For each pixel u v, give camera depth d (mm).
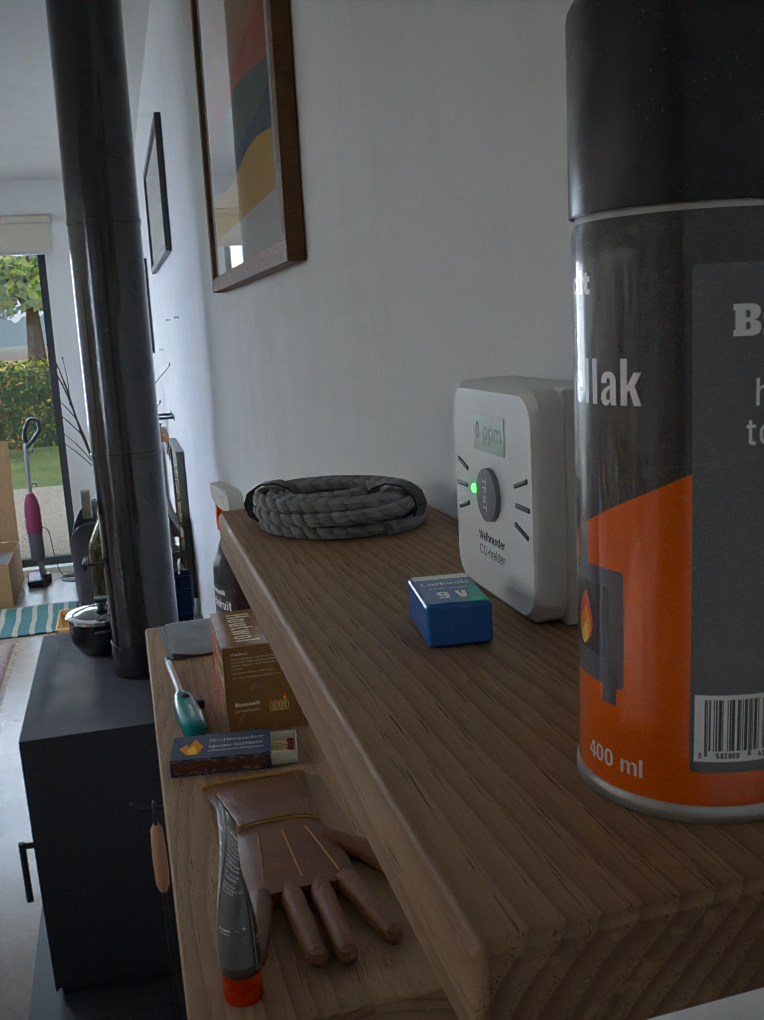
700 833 234
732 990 216
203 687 1326
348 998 695
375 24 682
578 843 233
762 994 342
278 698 1170
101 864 1977
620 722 246
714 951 212
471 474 450
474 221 539
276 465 1355
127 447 2106
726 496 222
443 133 572
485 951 198
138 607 2171
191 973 731
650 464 228
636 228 219
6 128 4669
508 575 417
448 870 225
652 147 213
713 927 211
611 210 225
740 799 237
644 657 238
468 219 547
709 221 212
